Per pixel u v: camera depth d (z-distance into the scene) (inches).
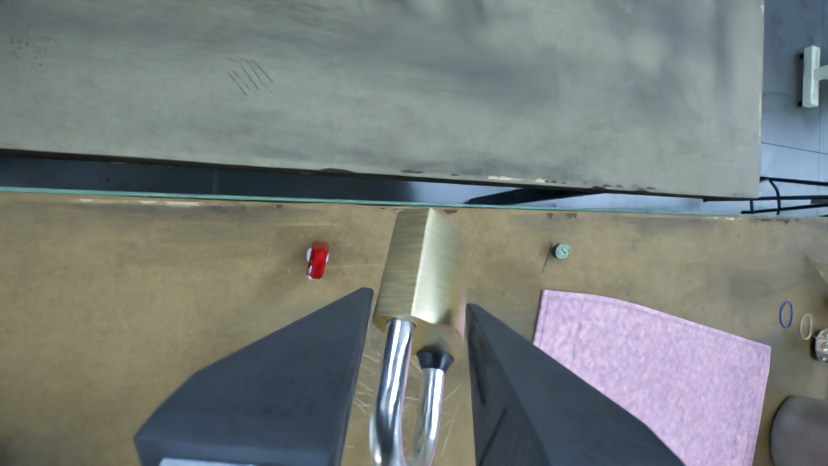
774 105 84.47
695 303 19.20
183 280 10.03
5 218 8.61
